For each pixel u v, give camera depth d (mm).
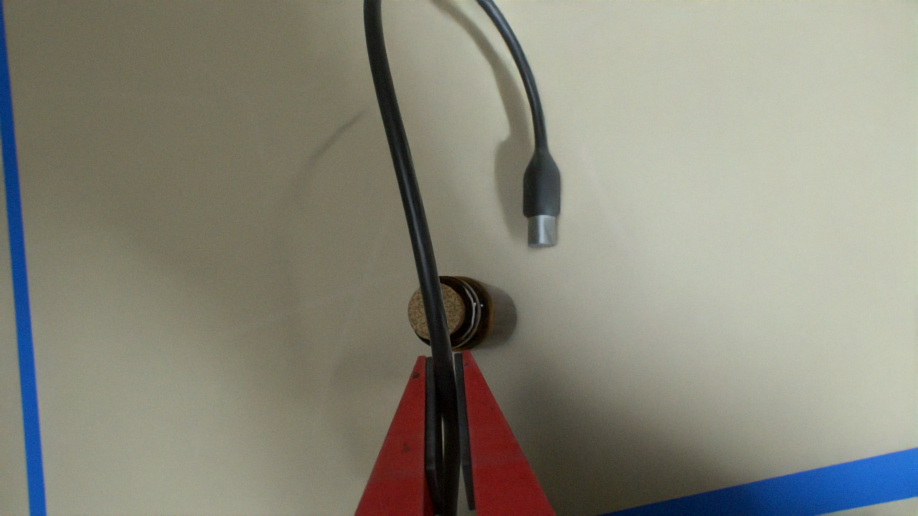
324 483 203
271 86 241
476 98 204
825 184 159
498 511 82
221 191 243
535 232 177
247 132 243
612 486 168
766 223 163
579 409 174
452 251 198
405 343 200
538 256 186
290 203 228
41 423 263
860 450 147
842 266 154
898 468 143
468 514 182
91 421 251
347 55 229
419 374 114
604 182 182
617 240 178
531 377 181
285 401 215
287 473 210
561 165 188
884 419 146
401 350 200
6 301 286
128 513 235
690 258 169
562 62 194
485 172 198
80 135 284
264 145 238
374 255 210
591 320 177
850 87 160
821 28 165
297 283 221
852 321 152
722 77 173
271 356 220
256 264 230
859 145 157
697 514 158
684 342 166
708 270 167
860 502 145
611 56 187
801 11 168
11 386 275
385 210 211
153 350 244
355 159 220
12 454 267
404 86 216
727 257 165
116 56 283
